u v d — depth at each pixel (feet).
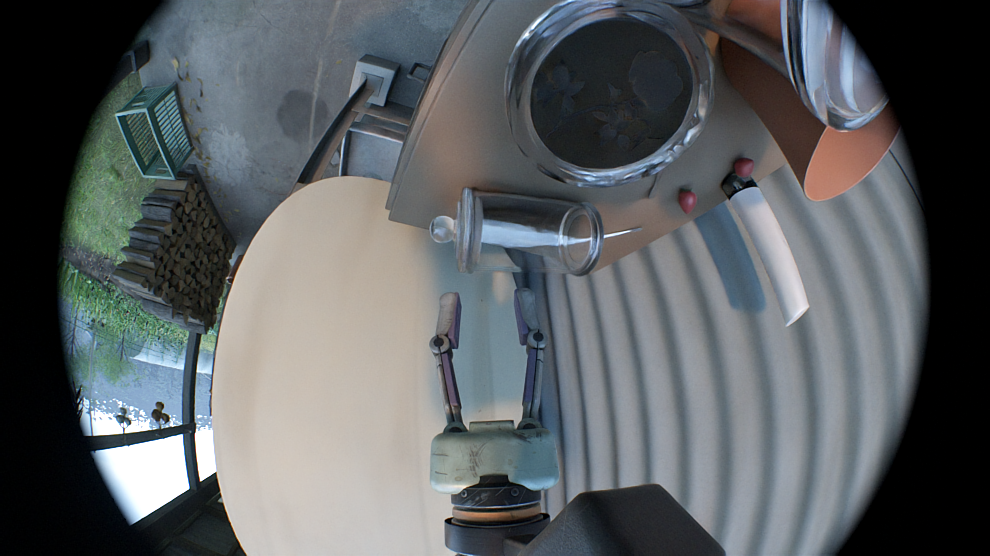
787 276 0.424
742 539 0.310
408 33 1.659
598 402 1.291
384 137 2.077
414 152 0.590
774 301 0.589
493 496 0.229
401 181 0.685
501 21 0.297
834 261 0.327
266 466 0.517
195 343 3.091
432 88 0.450
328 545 0.479
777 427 0.432
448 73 0.401
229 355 0.600
